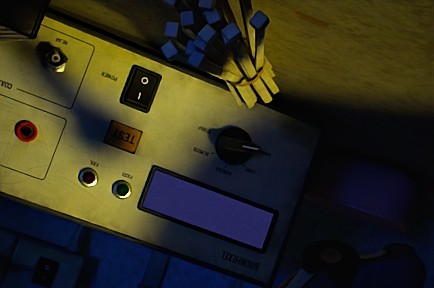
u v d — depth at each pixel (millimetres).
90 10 416
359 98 398
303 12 293
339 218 797
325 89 405
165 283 743
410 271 157
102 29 454
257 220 459
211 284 756
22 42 424
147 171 442
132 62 440
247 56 291
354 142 528
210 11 250
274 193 462
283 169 464
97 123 434
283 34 332
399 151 502
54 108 428
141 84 438
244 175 457
